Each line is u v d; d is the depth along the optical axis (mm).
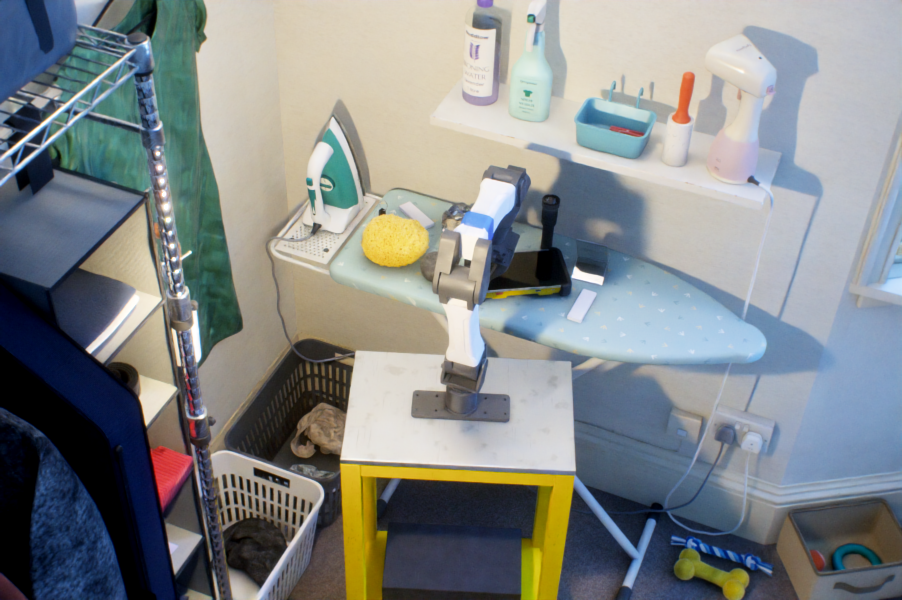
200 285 2804
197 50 2488
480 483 3453
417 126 2931
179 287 1869
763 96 2367
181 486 2198
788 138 2566
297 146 3123
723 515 3318
